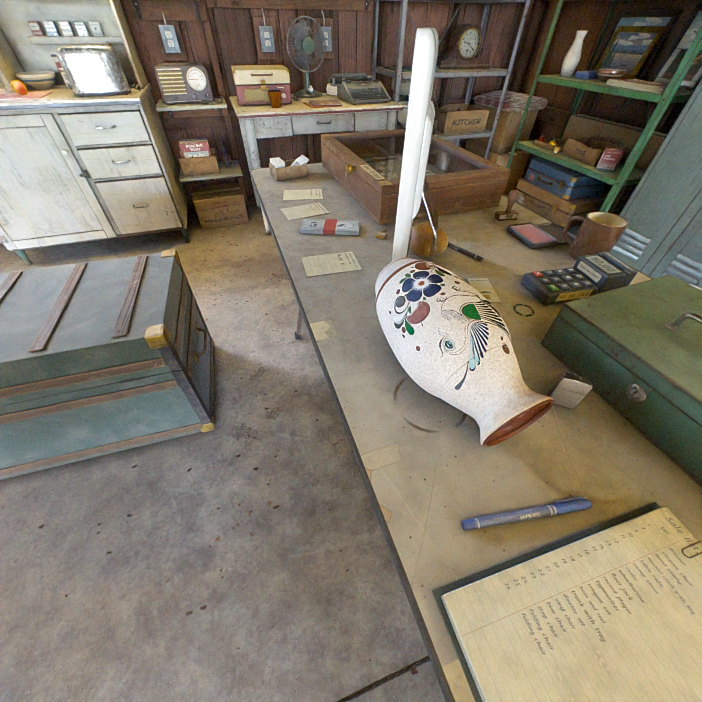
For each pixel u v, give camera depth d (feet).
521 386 1.229
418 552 1.120
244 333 5.496
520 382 1.245
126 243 7.670
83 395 3.203
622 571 1.045
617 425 1.484
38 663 2.659
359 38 7.831
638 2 6.278
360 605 2.944
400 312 1.430
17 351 2.816
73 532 3.341
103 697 2.529
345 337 1.882
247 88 6.398
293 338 5.420
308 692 2.559
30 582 3.041
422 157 1.519
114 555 3.200
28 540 3.285
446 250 2.616
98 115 5.668
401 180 1.536
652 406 1.375
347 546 3.274
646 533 1.124
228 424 4.252
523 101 8.158
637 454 1.384
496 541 1.146
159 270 3.750
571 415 1.520
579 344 1.618
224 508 3.519
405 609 2.927
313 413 4.384
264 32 6.916
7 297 3.360
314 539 3.316
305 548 3.259
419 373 1.383
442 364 1.287
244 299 6.168
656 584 1.021
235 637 2.783
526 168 9.864
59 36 6.003
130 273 3.700
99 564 3.146
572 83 6.388
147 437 3.871
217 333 5.490
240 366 4.969
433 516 1.202
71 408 3.241
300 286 2.241
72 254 7.288
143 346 3.018
